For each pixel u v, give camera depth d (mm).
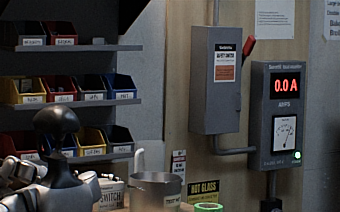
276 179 4443
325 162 4701
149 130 3928
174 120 3989
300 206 4578
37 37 3301
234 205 4274
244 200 4314
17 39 3253
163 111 3965
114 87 3747
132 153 3623
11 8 3421
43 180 2518
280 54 4381
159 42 3919
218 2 4008
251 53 4254
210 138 4136
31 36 3278
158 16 3902
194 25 4013
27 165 2688
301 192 4573
